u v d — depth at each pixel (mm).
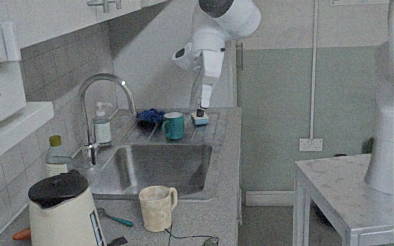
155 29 1962
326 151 2728
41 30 682
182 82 2036
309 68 2559
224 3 927
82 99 1373
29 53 1258
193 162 1624
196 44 1017
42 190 835
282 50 2539
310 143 2704
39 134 1312
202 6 959
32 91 1272
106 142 1622
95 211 885
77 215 831
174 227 1083
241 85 2639
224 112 1953
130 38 1989
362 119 2631
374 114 2612
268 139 2743
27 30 639
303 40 2506
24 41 630
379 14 2412
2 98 441
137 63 2027
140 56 2014
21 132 488
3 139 453
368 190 1137
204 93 959
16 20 609
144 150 1633
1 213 1108
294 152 2754
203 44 1008
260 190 2874
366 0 2392
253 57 2572
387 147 1097
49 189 836
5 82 447
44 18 692
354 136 2674
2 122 487
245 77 2619
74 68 1578
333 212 1063
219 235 1040
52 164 1155
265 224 2681
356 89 2572
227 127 1768
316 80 2579
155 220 1051
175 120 1641
